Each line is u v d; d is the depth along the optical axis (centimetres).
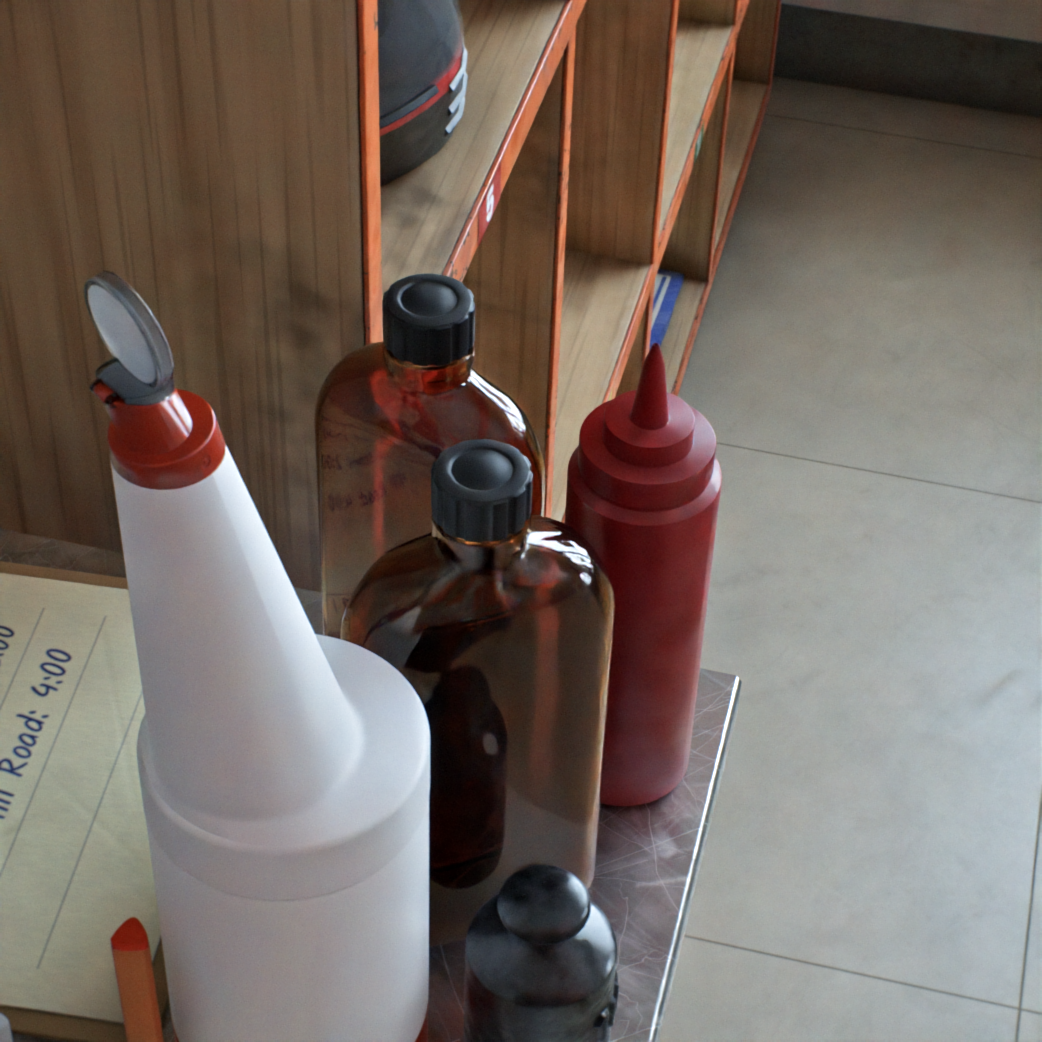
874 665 206.1
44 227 96.9
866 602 211.9
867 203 258.6
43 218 96.6
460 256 111.3
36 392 103.6
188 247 95.7
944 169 264.0
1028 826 192.9
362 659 72.1
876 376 236.1
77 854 86.5
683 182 196.9
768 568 214.9
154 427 57.2
